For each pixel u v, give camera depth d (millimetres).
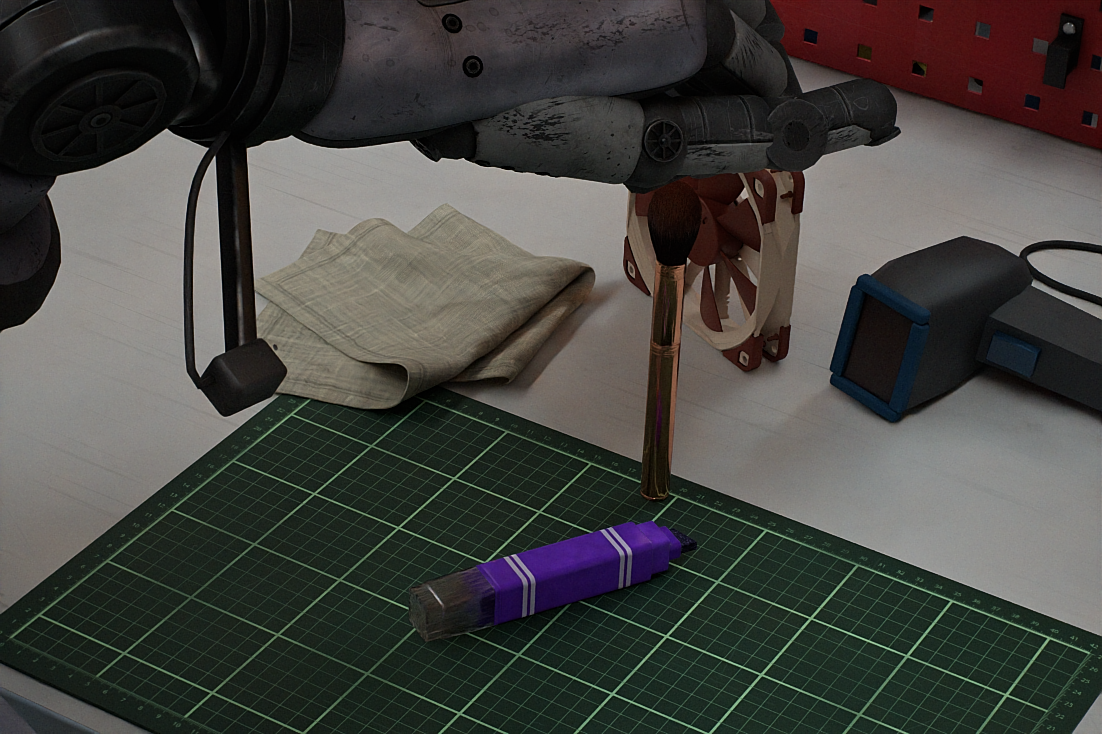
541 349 1536
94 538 1381
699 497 1424
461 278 1558
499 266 1562
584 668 1309
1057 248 1646
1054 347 1486
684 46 1112
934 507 1429
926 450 1470
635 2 1105
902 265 1484
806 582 1369
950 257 1503
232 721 1269
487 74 1081
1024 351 1488
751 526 1405
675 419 1485
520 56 1085
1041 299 1517
